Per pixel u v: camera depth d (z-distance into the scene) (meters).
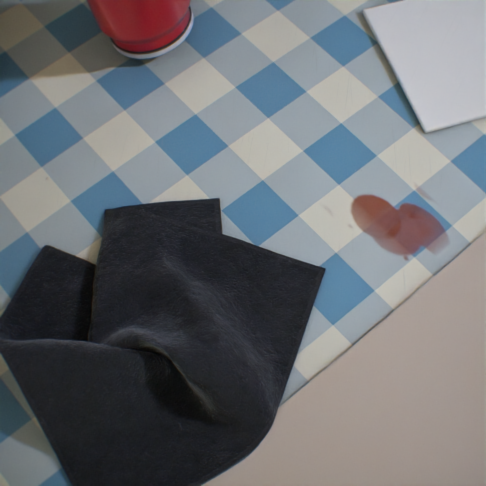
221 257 0.570
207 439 0.517
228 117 0.625
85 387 0.510
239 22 0.665
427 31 0.661
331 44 0.658
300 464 0.511
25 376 0.506
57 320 0.549
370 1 0.679
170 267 0.556
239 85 0.638
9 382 0.531
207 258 0.570
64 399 0.509
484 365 0.542
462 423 0.525
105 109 0.626
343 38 0.661
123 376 0.515
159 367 0.526
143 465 0.508
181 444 0.515
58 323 0.548
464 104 0.630
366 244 0.582
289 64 0.648
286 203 0.594
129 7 0.587
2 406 0.524
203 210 0.588
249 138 0.617
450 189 0.603
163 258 0.560
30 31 0.658
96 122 0.620
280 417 0.524
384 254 0.579
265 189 0.599
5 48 0.650
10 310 0.547
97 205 0.590
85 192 0.594
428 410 0.528
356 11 0.673
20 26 0.660
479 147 0.619
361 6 0.676
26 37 0.655
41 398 0.506
